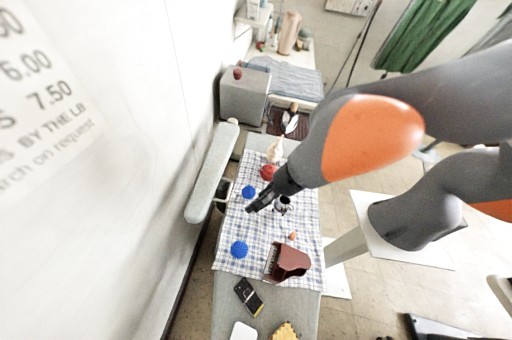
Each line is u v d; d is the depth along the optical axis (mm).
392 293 1525
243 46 1614
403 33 2081
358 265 1609
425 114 319
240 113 1056
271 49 1987
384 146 263
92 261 423
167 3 492
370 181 2246
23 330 334
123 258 530
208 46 811
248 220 742
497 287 894
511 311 855
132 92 420
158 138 557
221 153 758
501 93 256
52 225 321
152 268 735
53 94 278
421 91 310
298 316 582
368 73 2650
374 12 2103
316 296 621
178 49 575
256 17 1113
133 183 489
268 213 775
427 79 303
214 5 800
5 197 257
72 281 390
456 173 609
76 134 317
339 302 1421
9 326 314
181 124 692
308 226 767
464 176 593
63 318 398
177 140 686
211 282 1365
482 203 575
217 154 751
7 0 232
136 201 520
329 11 2238
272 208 790
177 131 671
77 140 321
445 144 2943
